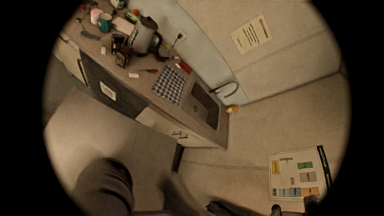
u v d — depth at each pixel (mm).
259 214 407
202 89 988
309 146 440
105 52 351
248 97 1066
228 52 724
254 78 848
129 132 356
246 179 654
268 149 679
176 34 674
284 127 671
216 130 933
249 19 476
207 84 1063
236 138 986
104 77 433
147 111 739
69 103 197
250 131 913
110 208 85
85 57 320
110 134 294
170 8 513
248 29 532
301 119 582
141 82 495
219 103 1164
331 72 449
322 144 370
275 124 752
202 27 607
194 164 1158
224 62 803
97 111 276
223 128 1062
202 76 990
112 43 329
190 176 1069
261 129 835
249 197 539
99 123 273
